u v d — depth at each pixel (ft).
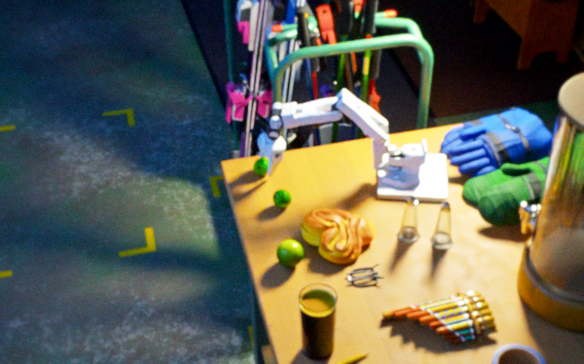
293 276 5.815
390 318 5.490
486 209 6.117
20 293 9.130
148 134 11.339
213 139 11.245
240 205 6.388
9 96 12.059
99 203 10.261
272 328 5.460
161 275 9.325
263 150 6.418
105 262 9.485
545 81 12.256
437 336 5.401
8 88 12.218
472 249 6.009
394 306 5.599
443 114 11.634
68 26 13.599
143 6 14.102
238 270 9.377
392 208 6.352
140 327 8.754
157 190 10.443
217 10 13.954
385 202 6.405
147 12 13.942
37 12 13.964
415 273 5.831
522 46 12.267
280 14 8.715
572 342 5.357
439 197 6.380
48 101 11.956
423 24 13.557
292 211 6.332
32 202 10.282
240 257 9.534
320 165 6.755
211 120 11.579
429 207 6.358
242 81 9.107
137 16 13.840
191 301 9.027
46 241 9.753
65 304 9.005
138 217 10.062
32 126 11.495
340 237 5.904
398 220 6.248
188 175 10.665
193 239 9.765
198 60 12.779
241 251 9.608
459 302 5.469
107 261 9.497
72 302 9.026
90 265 9.450
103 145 11.157
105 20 13.743
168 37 13.312
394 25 7.201
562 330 5.433
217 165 10.817
